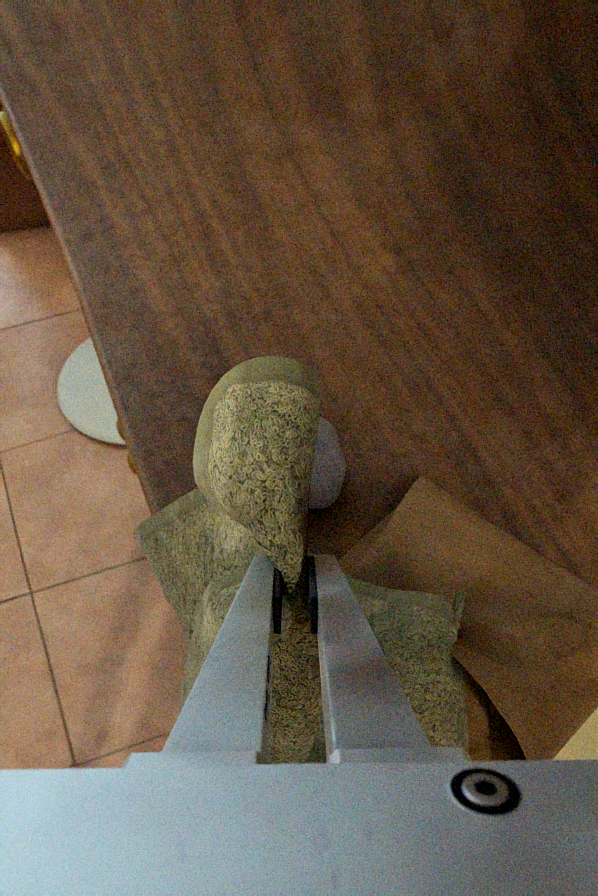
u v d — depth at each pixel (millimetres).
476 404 380
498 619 293
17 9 481
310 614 168
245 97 476
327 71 484
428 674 257
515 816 71
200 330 399
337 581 171
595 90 472
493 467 364
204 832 69
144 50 482
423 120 471
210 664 130
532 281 420
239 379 184
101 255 423
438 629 262
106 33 483
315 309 407
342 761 96
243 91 478
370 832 69
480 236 434
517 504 355
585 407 381
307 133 467
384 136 467
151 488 356
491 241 433
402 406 379
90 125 461
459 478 361
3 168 1609
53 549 1359
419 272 421
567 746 306
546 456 367
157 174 451
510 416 377
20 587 1325
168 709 1236
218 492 189
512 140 464
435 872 64
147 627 1298
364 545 342
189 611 283
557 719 271
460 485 359
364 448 368
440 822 70
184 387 382
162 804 73
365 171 456
